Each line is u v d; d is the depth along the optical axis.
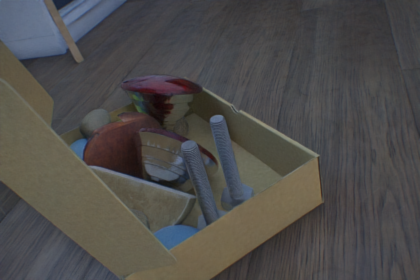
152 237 0.284
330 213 0.452
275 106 0.664
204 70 0.847
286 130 0.601
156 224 0.436
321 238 0.427
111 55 1.055
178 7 1.282
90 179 0.241
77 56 1.056
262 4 1.112
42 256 0.501
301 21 0.943
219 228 0.390
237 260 0.428
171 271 0.379
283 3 1.078
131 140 0.542
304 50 0.812
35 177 0.251
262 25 0.982
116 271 0.341
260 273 0.408
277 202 0.421
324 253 0.411
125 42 1.117
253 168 0.542
